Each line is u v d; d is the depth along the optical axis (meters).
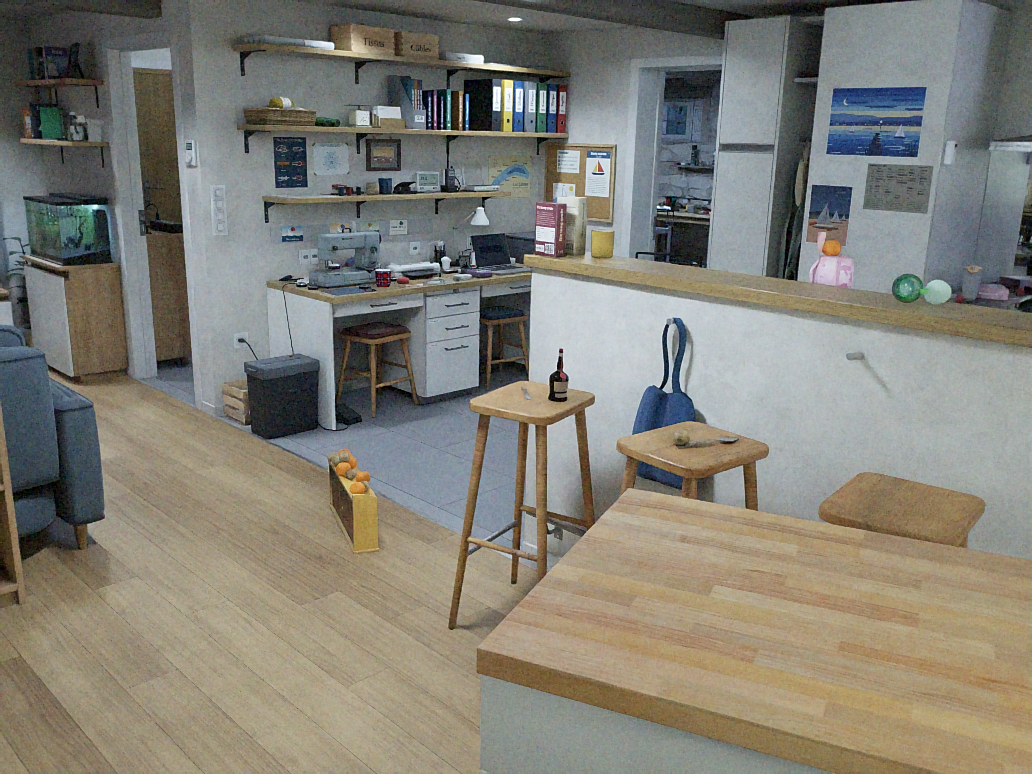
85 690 2.679
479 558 3.577
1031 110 4.321
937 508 2.116
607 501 3.247
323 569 3.455
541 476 2.798
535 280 3.318
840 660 1.207
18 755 2.397
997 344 2.233
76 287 5.724
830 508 2.100
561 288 3.234
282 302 5.210
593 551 1.506
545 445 2.791
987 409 2.275
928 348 2.354
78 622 3.044
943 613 1.335
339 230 5.566
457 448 4.824
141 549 3.581
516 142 6.429
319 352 5.018
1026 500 2.246
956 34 3.942
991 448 2.284
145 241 5.843
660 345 2.965
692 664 1.189
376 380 5.852
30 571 3.383
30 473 3.317
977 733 1.063
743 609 1.332
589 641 1.237
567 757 1.211
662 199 11.065
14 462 3.268
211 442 4.821
